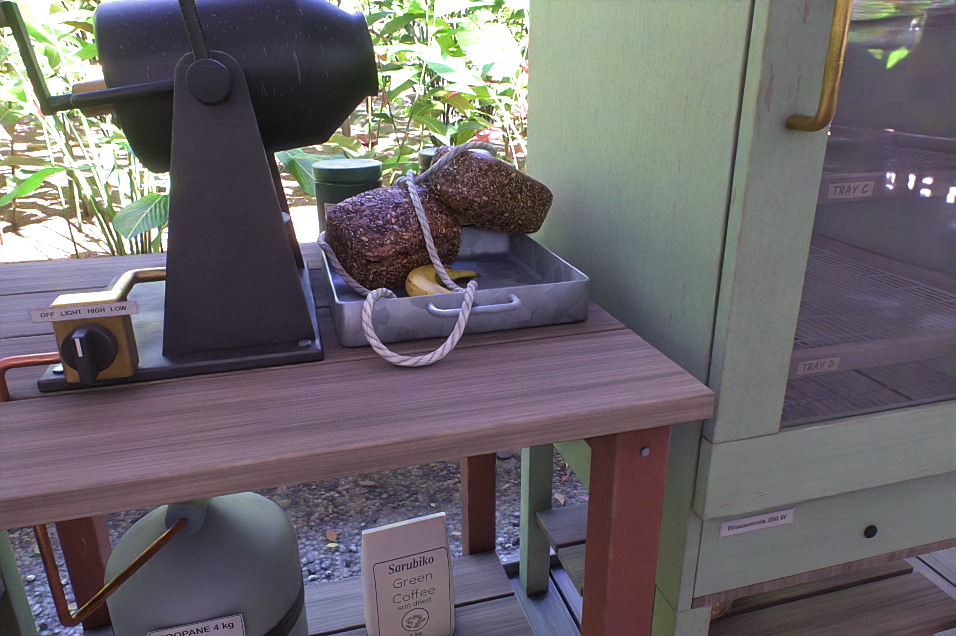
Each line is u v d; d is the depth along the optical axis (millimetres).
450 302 639
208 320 589
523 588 1300
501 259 894
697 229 623
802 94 540
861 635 944
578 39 823
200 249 568
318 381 567
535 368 587
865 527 770
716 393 624
